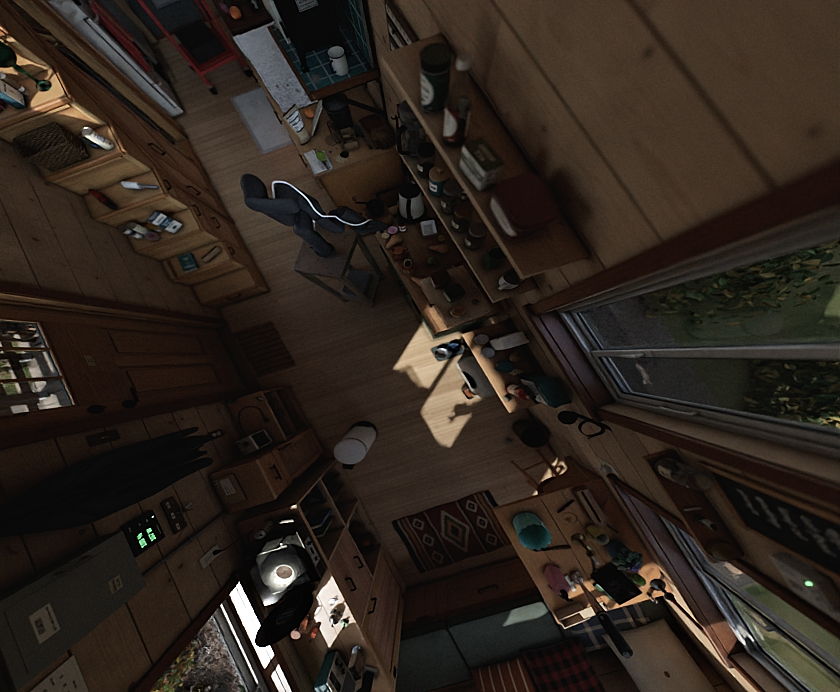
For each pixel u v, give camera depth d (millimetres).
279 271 2503
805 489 501
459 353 2350
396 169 1774
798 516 552
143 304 1812
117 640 966
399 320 2403
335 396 2394
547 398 1267
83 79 1662
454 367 2346
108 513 1011
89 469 1008
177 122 2670
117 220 1892
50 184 1667
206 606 1246
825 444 523
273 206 965
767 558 704
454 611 1872
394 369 2378
